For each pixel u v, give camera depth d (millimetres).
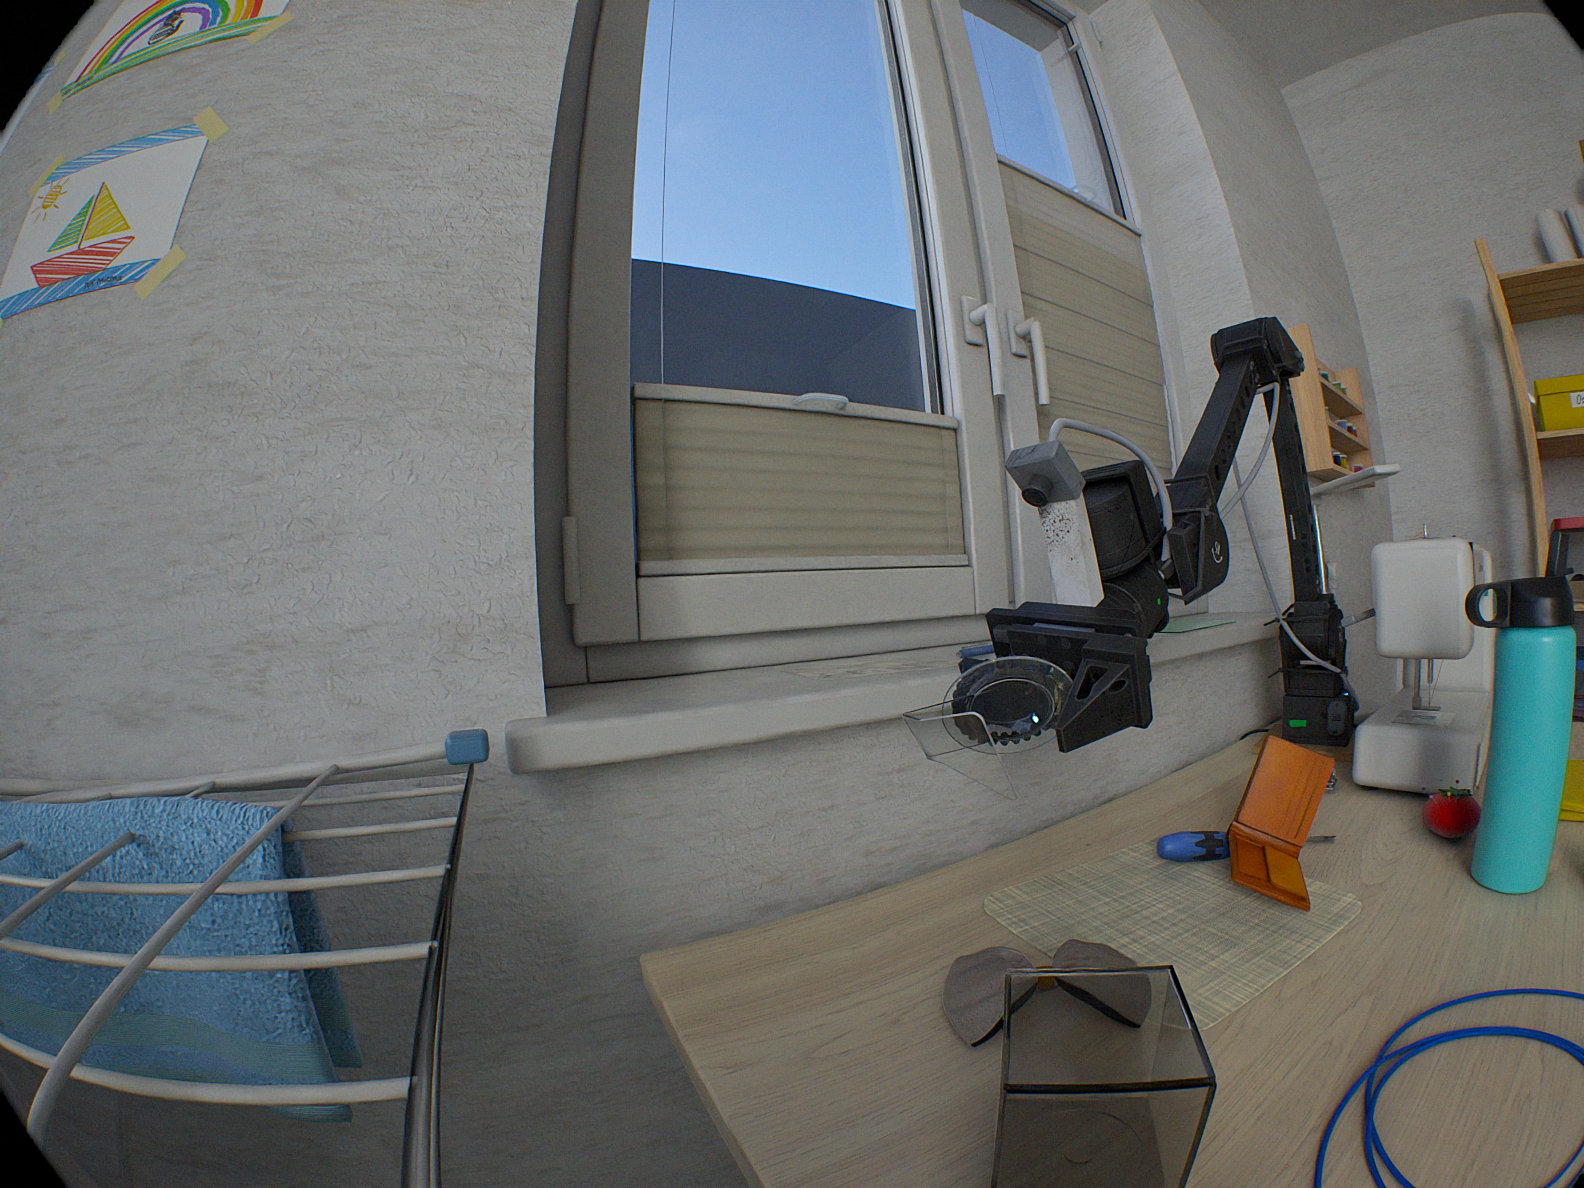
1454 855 344
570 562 539
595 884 407
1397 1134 138
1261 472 991
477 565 376
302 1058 168
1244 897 386
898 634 745
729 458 634
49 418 210
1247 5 1094
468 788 285
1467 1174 91
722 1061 287
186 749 275
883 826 524
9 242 144
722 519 631
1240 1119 190
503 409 383
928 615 740
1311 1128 168
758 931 435
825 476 687
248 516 301
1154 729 724
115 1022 129
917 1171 204
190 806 173
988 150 826
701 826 446
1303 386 980
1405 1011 212
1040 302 883
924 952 391
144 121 208
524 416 390
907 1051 289
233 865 140
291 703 315
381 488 345
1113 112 1034
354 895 327
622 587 570
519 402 388
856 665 615
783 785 479
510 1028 370
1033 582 829
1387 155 1181
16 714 197
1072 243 927
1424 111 994
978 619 807
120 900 144
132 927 146
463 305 366
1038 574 834
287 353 308
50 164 151
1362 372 1382
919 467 751
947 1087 257
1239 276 961
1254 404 985
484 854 372
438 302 357
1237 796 597
